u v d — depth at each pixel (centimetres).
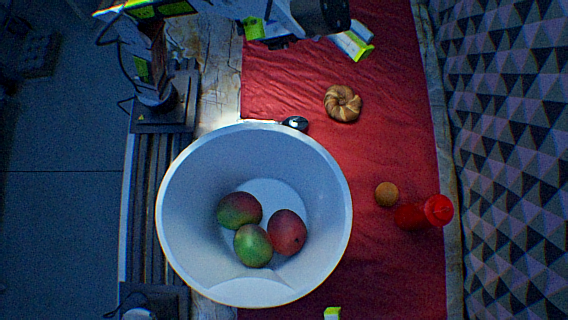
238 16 35.3
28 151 165.2
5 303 142.8
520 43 58.6
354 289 80.8
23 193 159.0
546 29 50.5
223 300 49.5
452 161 89.7
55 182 161.1
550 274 50.0
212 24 99.8
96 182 161.7
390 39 99.3
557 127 50.1
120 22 44.1
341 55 97.4
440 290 80.6
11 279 146.4
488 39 70.5
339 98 91.5
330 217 60.0
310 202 78.1
